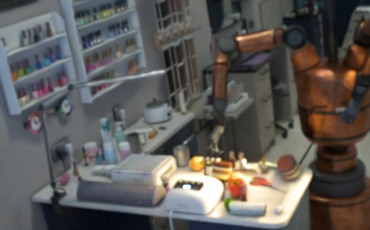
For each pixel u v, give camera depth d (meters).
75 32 2.669
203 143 4.280
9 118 2.409
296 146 4.441
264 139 4.260
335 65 2.324
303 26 5.931
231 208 2.027
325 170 2.555
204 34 4.162
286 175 2.199
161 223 2.679
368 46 2.211
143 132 2.836
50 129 2.664
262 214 1.985
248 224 1.981
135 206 2.264
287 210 1.990
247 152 4.284
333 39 2.330
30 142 2.546
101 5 2.862
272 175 2.291
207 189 2.107
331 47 2.350
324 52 6.562
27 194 2.556
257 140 4.186
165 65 3.543
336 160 2.491
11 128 2.426
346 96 2.258
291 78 4.895
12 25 2.350
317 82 2.297
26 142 2.521
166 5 3.493
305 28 5.929
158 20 3.419
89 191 2.371
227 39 2.437
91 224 2.951
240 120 4.185
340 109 2.284
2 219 2.422
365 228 2.578
